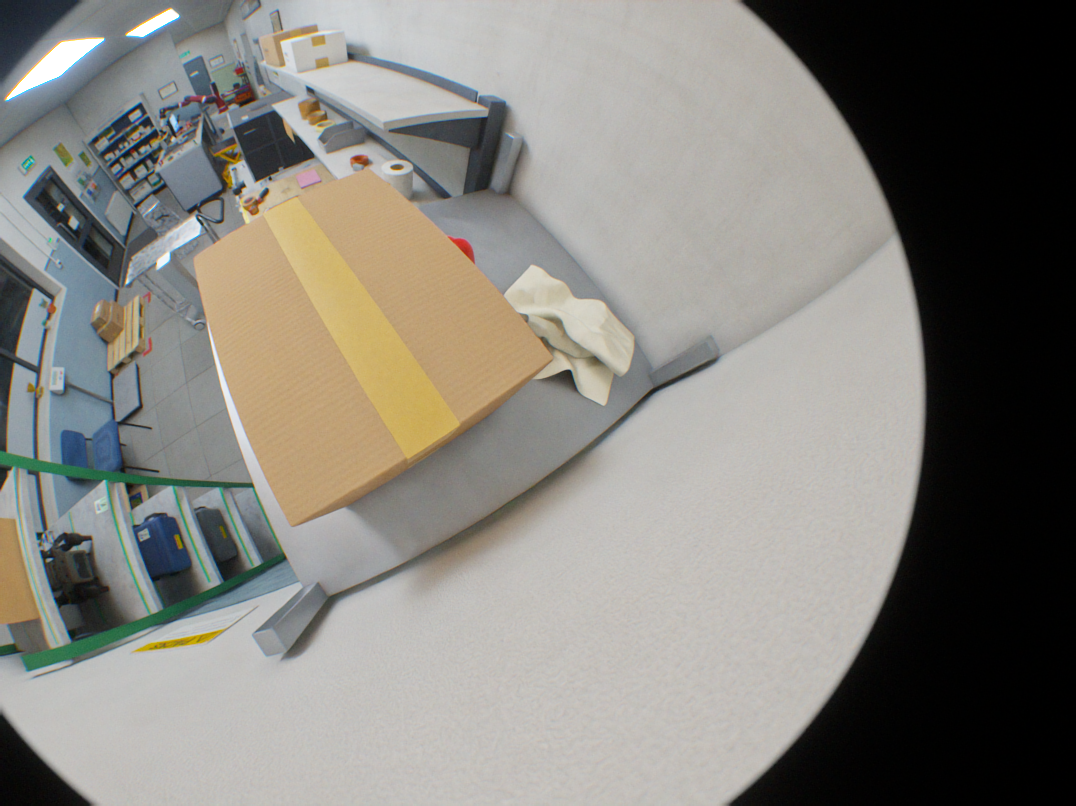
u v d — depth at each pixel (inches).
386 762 2.36
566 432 16.53
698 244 10.11
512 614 6.02
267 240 10.92
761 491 2.93
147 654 10.32
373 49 20.91
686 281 12.25
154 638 15.04
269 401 8.91
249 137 58.46
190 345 89.67
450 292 10.01
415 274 10.23
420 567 14.21
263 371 9.19
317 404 8.88
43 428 41.55
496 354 9.35
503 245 20.53
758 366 6.59
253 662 8.22
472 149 20.59
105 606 19.94
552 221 20.62
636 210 12.97
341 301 9.89
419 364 9.24
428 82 17.60
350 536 14.96
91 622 18.27
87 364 70.41
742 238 7.06
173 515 39.26
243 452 16.16
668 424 10.73
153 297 97.28
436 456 16.21
